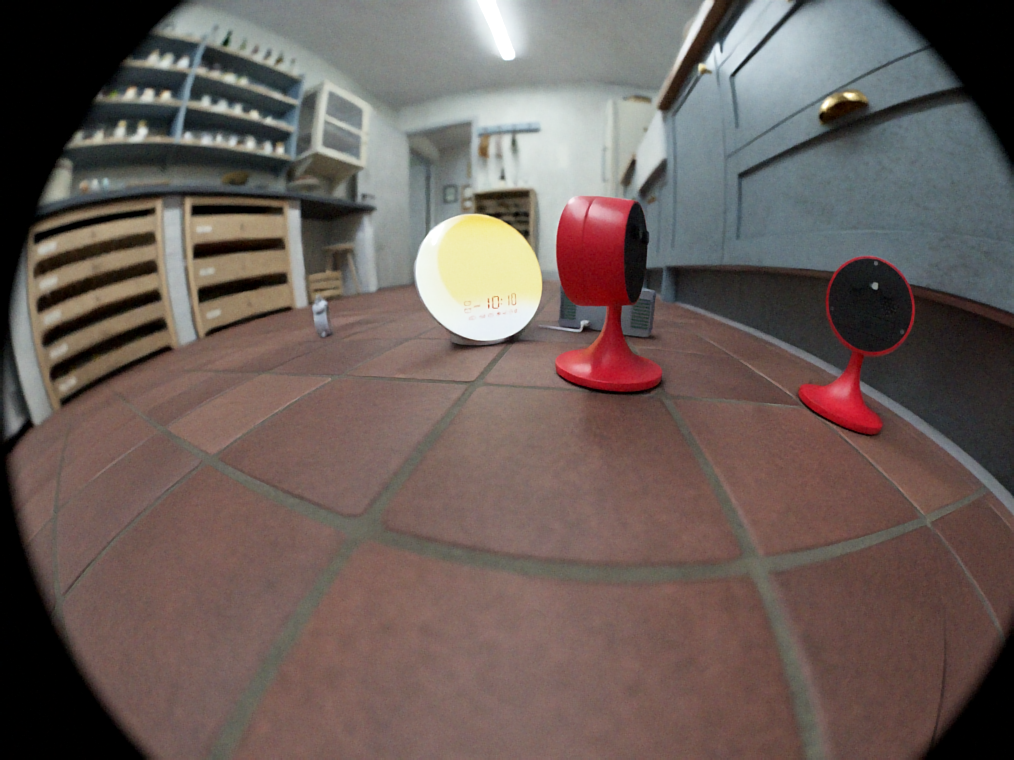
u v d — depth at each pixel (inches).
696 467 5.21
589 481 4.98
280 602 2.26
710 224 24.02
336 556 3.21
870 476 4.02
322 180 66.18
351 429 6.37
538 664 2.19
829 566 2.53
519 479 5.04
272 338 19.92
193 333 30.01
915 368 5.80
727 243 20.75
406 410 7.39
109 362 12.52
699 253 27.19
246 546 2.83
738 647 2.00
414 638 2.34
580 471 5.25
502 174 97.10
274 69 22.95
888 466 4.15
